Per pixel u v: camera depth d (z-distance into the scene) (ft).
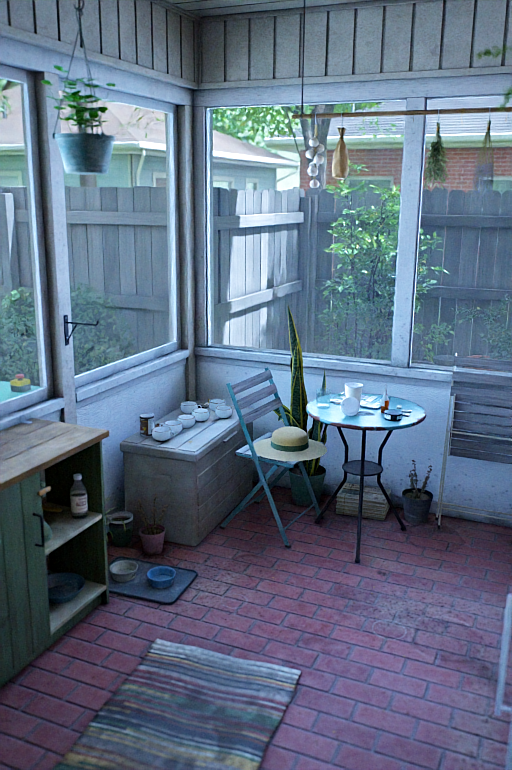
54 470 10.179
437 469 13.226
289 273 20.670
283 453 12.065
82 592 10.090
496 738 7.865
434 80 11.754
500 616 10.165
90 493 10.008
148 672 8.843
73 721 8.052
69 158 8.594
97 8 10.402
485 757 7.599
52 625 9.312
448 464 13.121
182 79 12.738
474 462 12.921
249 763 7.446
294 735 7.879
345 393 11.651
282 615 10.127
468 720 8.132
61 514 9.972
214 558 11.693
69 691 8.534
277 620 10.007
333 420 11.223
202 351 14.532
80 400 11.274
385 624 9.939
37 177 10.096
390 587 10.884
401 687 8.667
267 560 11.646
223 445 12.752
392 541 12.336
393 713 8.233
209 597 10.561
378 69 11.984
